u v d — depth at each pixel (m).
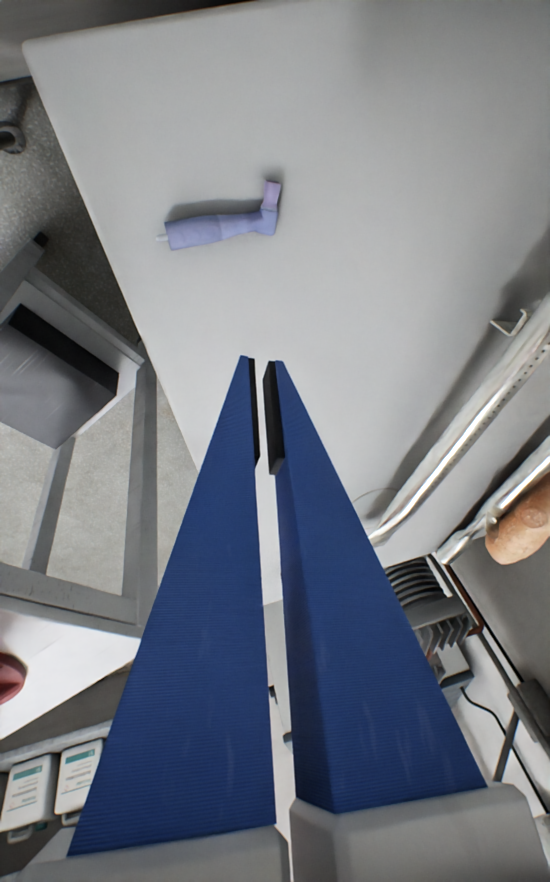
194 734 0.051
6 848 1.768
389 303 0.217
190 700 0.053
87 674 0.522
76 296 1.054
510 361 0.209
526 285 0.232
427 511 0.375
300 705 0.064
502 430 0.320
